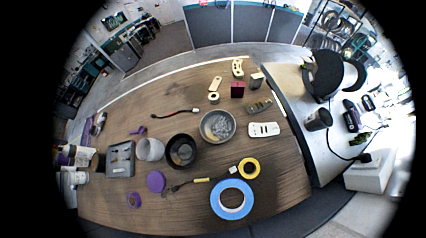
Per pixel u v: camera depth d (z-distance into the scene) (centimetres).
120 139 27.9
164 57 190.1
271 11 125.8
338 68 16.2
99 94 161.3
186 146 27.7
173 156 25.8
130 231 16.4
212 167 26.2
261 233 17.7
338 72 16.7
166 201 22.2
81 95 147.6
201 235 20.7
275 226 18.6
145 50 223.4
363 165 14.2
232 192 24.0
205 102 33.1
